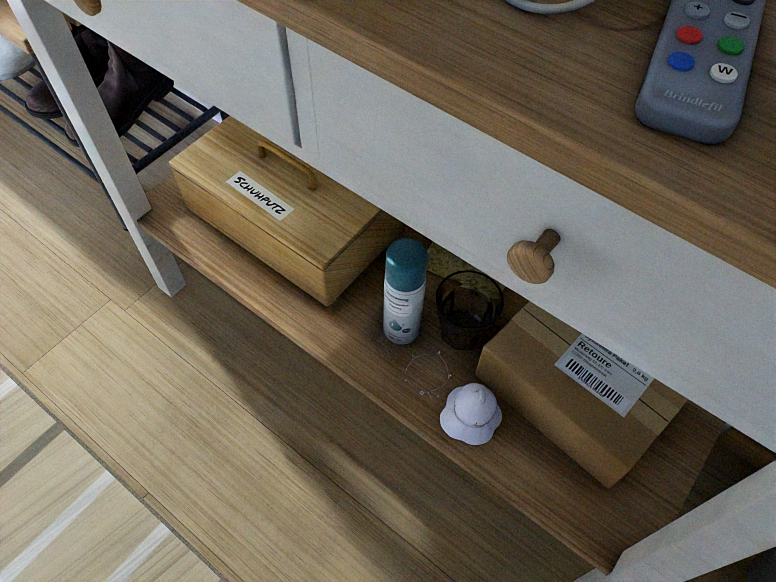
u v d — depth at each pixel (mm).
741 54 331
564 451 821
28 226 1292
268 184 921
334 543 975
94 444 1054
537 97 336
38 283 1220
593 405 768
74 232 1285
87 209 1317
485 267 481
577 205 371
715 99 313
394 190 481
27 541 968
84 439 1058
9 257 1251
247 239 952
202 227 1012
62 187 1348
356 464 1041
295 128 518
